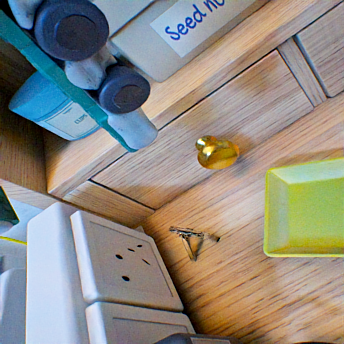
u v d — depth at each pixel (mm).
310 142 264
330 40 234
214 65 232
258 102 257
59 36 62
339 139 250
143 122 98
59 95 246
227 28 248
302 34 223
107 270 197
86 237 208
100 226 236
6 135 294
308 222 219
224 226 263
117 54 376
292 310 196
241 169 290
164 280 238
